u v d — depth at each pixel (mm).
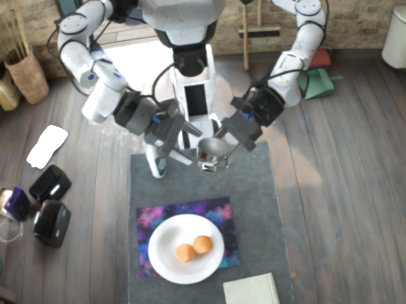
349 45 2721
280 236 1126
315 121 2353
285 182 2115
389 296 1632
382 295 1644
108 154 2329
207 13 1158
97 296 1791
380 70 2596
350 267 1771
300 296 1716
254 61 2719
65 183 2148
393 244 1806
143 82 2679
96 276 1860
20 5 2192
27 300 1771
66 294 1799
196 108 1558
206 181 1265
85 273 1872
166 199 1237
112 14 1174
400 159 2123
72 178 2243
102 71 821
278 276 1050
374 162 2132
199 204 1215
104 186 2193
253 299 1010
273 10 2447
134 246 1145
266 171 1269
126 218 2059
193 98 1533
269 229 1144
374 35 2630
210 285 1053
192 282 1031
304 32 989
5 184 2251
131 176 1299
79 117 2537
